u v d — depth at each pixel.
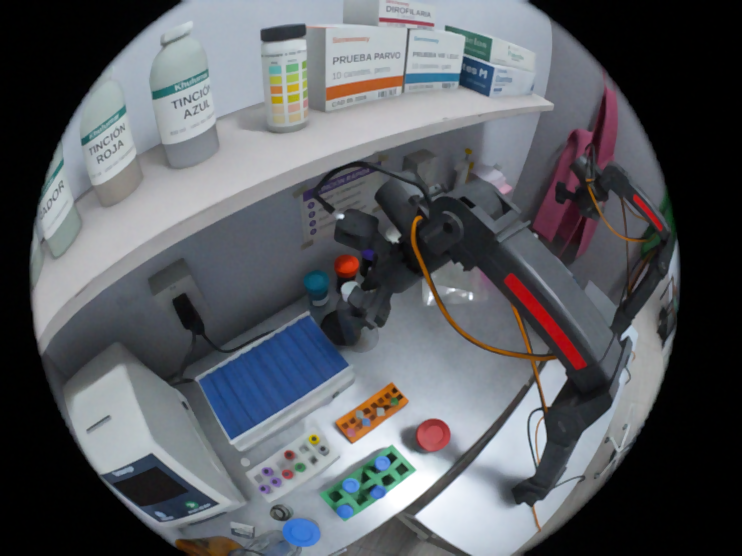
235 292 0.567
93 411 0.249
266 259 0.569
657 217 0.353
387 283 0.401
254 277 0.577
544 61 0.723
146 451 0.245
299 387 0.492
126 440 0.241
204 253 0.460
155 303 0.442
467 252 0.286
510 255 0.249
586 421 0.209
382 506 0.429
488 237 0.255
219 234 0.458
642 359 1.452
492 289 0.739
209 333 0.585
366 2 0.249
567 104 0.831
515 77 0.437
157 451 0.254
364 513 0.419
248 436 0.460
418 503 1.092
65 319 0.153
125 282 0.374
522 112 0.444
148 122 0.264
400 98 0.369
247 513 0.399
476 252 0.276
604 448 1.086
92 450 0.203
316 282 0.623
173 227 0.200
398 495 0.443
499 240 0.246
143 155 0.278
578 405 0.217
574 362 0.227
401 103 0.355
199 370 0.578
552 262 0.248
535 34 0.574
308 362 0.521
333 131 0.289
